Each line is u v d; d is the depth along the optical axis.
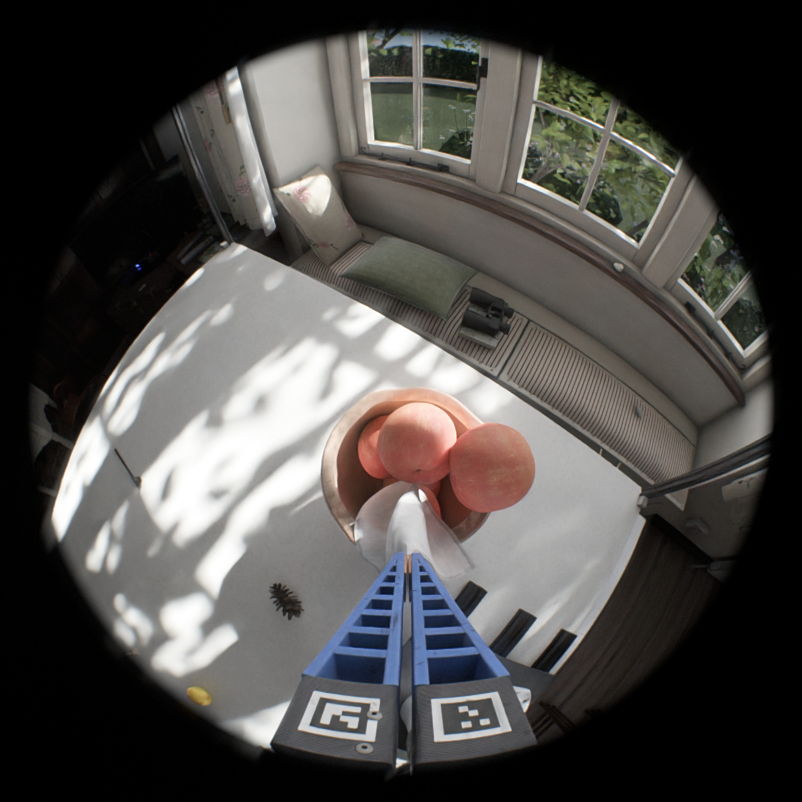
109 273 1.025
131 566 0.404
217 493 0.485
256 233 0.975
